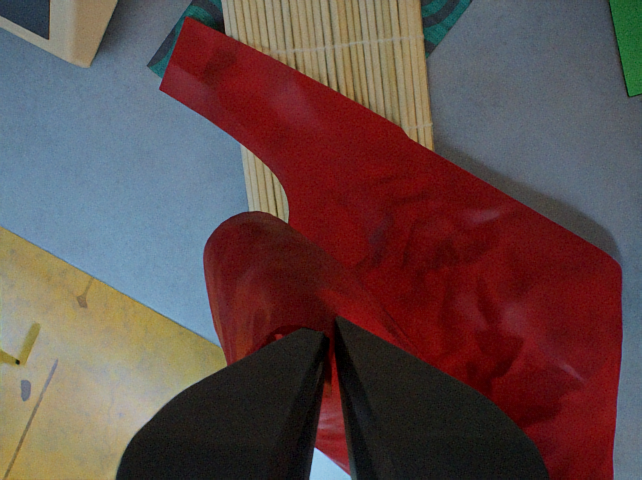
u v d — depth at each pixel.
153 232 0.365
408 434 0.075
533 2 0.319
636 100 0.316
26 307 1.383
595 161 0.322
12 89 0.369
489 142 0.329
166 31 0.351
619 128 0.318
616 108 0.318
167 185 0.360
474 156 0.331
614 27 0.313
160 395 1.354
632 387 0.331
